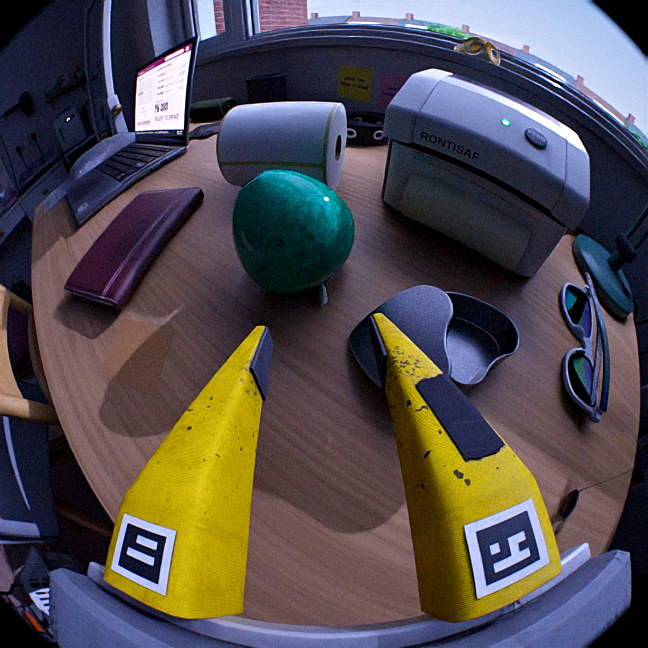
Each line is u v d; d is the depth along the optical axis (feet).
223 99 1.344
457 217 0.548
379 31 0.916
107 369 0.482
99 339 0.526
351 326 0.539
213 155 1.040
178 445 0.165
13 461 0.643
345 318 0.549
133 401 0.449
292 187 0.398
